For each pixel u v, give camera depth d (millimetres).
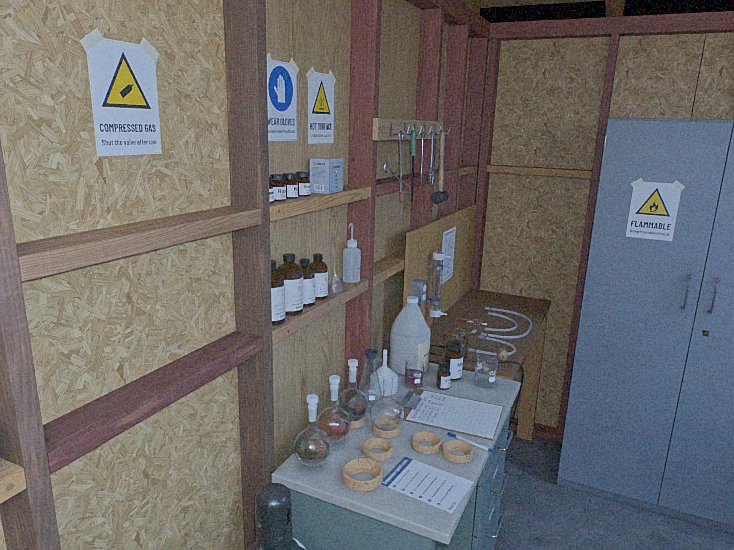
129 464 1140
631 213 2354
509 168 2976
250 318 1369
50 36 865
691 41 2570
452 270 2798
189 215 1155
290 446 1745
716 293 2251
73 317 972
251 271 1333
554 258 3069
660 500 2583
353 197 1704
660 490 2577
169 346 1197
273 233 1494
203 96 1184
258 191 1270
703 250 2270
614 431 2602
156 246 1007
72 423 953
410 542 1345
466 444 1602
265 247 1318
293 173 1447
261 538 1262
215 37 1191
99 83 952
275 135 1437
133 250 961
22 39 827
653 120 2261
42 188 887
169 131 1111
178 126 1131
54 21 867
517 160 3033
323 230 1742
